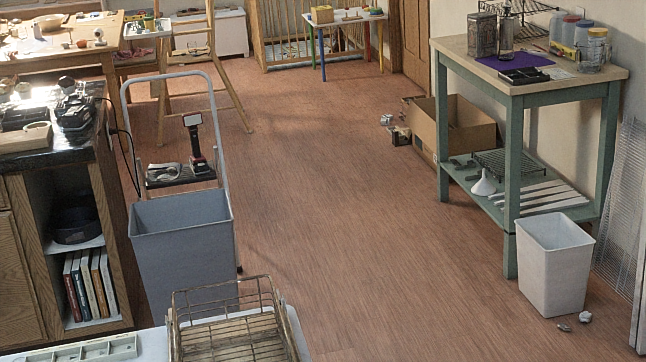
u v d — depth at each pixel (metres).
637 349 2.767
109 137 3.193
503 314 3.084
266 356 1.716
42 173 3.113
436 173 4.442
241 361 1.706
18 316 2.868
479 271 3.404
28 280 2.828
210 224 2.766
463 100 4.662
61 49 4.863
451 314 3.114
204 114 5.824
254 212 4.153
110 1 7.266
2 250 2.752
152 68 5.695
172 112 5.936
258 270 3.570
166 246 2.772
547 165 3.900
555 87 2.976
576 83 2.989
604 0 3.147
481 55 3.336
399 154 4.759
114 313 3.037
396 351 2.916
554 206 3.383
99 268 2.982
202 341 1.789
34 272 2.835
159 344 1.823
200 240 2.792
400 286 3.341
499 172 3.803
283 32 7.748
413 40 6.015
